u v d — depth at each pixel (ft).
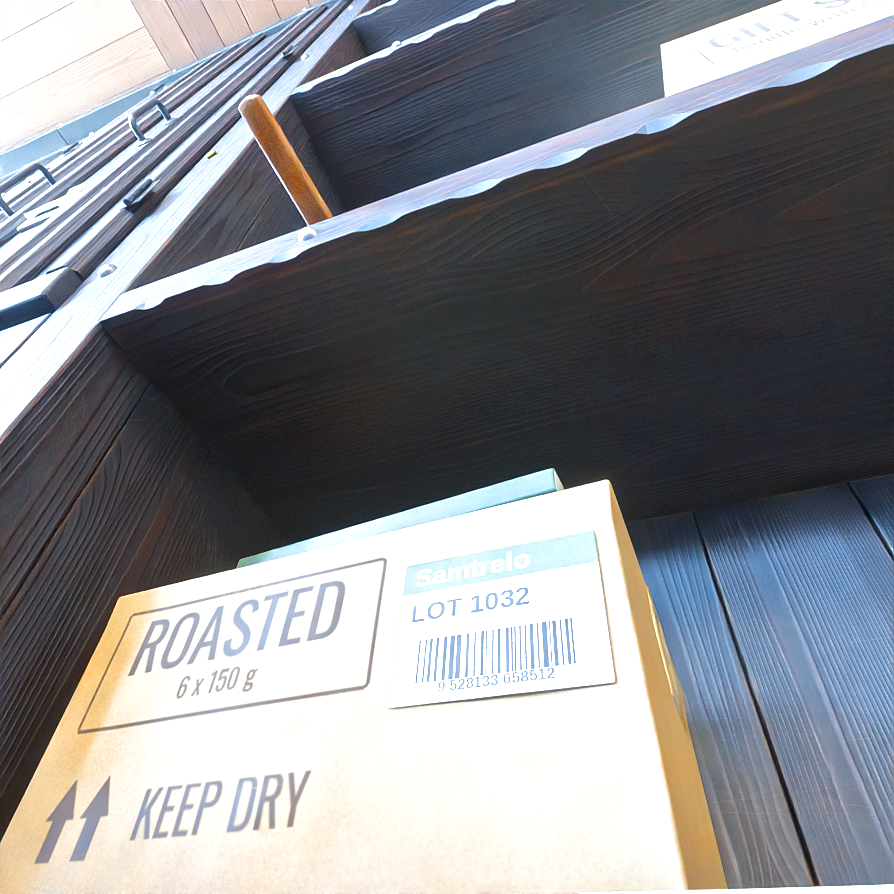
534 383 1.524
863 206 1.189
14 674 1.078
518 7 2.626
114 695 0.953
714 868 0.806
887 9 1.271
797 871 1.180
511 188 1.194
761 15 1.515
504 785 0.631
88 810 0.821
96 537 1.306
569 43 2.709
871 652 1.400
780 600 1.554
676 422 1.593
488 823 0.612
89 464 1.331
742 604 1.581
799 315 1.360
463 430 1.644
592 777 0.602
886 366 1.445
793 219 1.213
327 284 1.356
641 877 0.530
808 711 1.361
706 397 1.532
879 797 1.215
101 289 1.637
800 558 1.613
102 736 0.904
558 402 1.563
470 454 1.706
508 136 2.986
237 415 1.641
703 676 1.491
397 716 0.731
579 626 0.714
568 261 1.294
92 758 0.882
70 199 2.724
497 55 2.752
